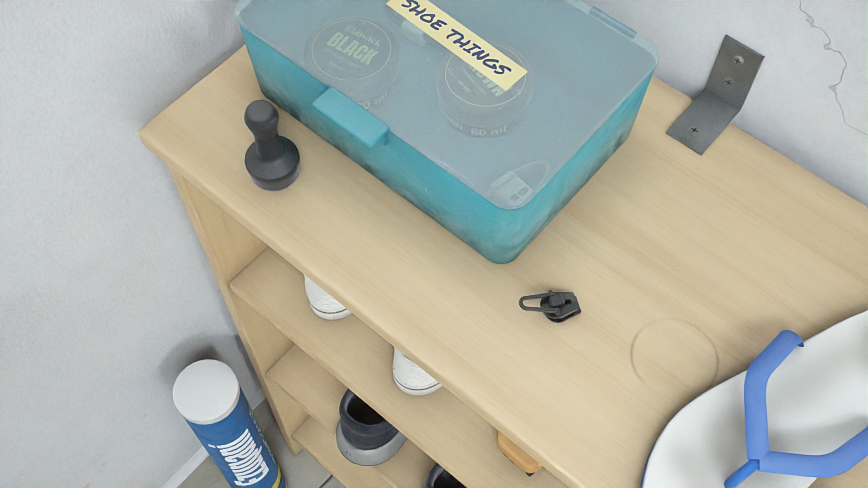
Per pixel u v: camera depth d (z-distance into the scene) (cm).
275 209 67.9
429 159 60.1
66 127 72.1
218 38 80.2
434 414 84.9
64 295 84.2
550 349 62.6
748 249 66.3
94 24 68.2
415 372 81.0
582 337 63.0
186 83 80.3
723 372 61.8
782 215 67.7
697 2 67.8
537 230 65.1
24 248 76.4
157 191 86.1
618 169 69.6
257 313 100.5
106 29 69.4
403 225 67.2
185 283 99.5
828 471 53.9
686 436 58.2
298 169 68.7
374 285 64.9
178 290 99.3
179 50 77.2
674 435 58.3
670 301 64.3
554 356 62.3
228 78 73.7
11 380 85.4
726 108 72.1
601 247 66.3
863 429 56.6
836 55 62.7
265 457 119.5
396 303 64.2
